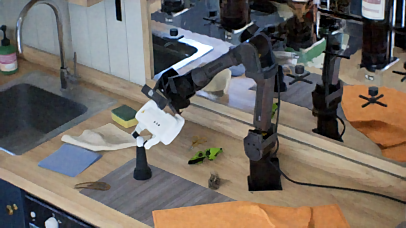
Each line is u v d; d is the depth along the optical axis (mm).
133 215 2638
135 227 2588
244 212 2625
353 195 2689
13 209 2964
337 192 2707
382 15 2353
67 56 3477
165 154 2943
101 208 2681
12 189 2950
